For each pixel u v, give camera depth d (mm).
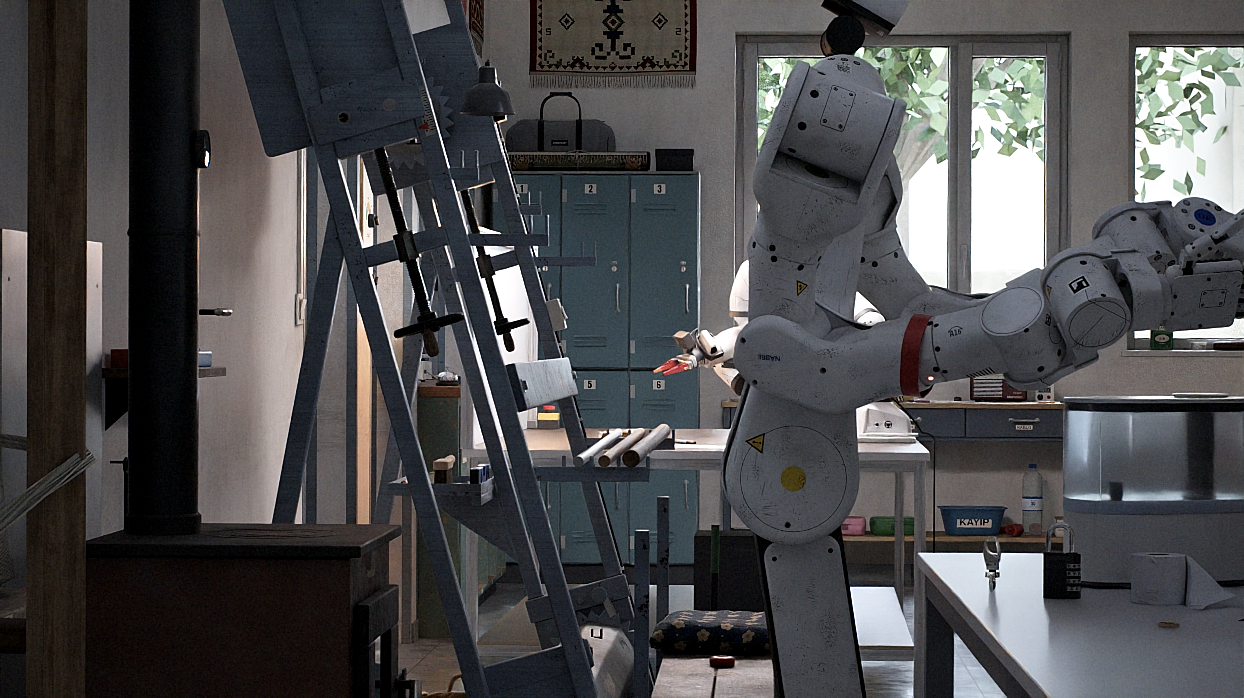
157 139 4750
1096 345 3133
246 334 6670
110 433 5282
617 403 12153
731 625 6482
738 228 12678
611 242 12151
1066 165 12602
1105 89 12448
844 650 3356
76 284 1866
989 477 12482
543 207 12165
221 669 4567
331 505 8484
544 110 12574
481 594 11248
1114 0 12444
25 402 4626
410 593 9799
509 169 7227
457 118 7193
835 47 3353
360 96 5597
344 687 4557
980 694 8484
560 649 5632
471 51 7190
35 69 1864
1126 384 12449
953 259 12630
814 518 3301
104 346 5231
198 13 4804
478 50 12006
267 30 5657
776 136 3142
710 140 12537
